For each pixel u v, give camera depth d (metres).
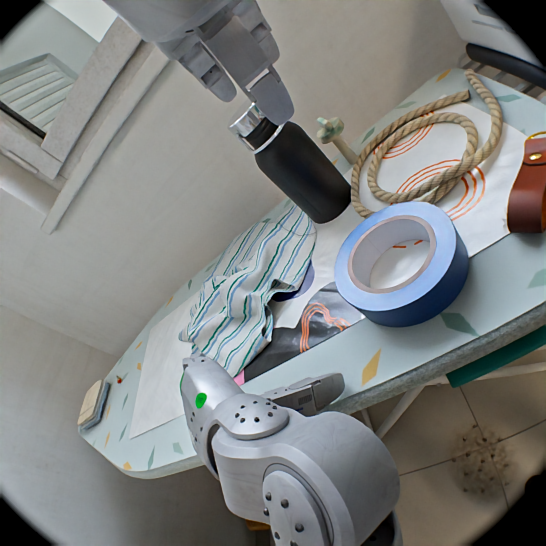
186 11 0.087
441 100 0.365
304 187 0.383
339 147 0.441
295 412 0.178
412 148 0.378
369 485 0.113
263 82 0.195
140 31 0.098
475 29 0.326
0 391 0.744
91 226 0.700
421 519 0.793
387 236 0.311
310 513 0.107
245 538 1.024
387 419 0.867
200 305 0.523
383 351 0.269
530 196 0.206
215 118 0.556
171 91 0.518
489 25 0.289
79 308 0.897
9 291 0.831
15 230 0.690
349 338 0.302
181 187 0.648
